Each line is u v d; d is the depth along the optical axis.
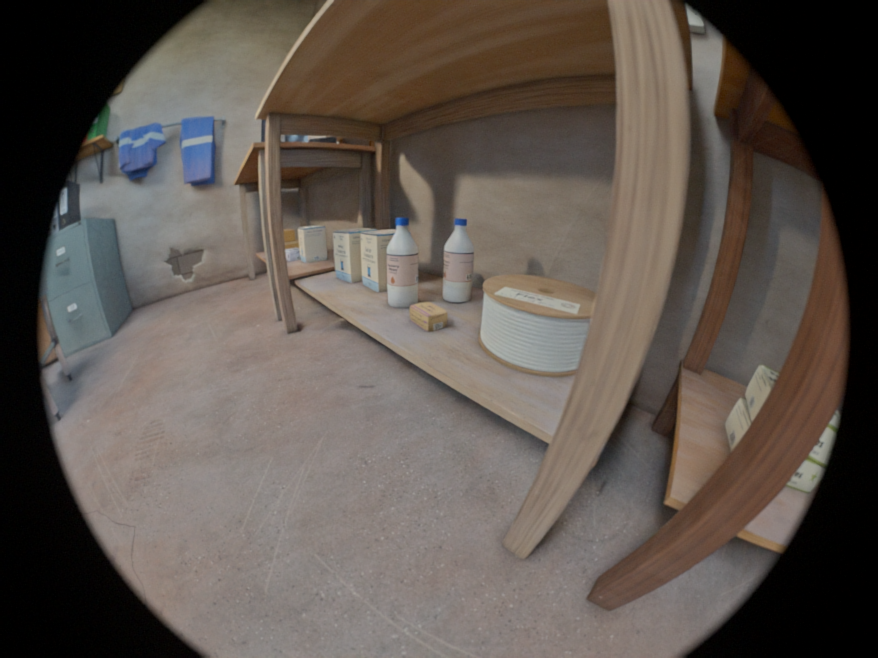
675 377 0.554
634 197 0.133
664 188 0.117
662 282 0.136
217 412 0.561
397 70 0.498
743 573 0.158
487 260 0.903
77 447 0.255
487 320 0.520
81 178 0.531
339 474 0.467
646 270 0.142
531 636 0.208
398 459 0.517
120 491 0.254
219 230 1.597
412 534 0.369
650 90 0.096
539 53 0.375
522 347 0.460
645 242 0.137
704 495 0.149
